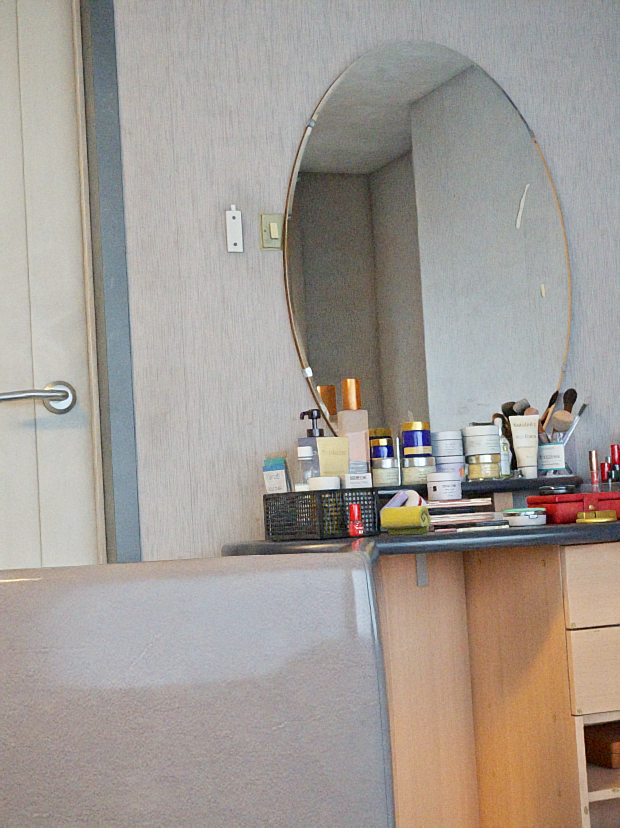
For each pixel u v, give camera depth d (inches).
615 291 117.44
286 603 58.56
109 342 101.00
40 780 58.41
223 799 57.89
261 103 107.07
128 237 102.38
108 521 101.76
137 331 102.07
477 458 106.00
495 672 104.07
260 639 58.39
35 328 102.90
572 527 92.72
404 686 105.57
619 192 118.38
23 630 59.10
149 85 103.90
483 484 104.77
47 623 59.08
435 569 107.29
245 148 106.29
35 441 102.44
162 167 103.76
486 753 105.67
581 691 94.66
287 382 106.03
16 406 102.13
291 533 96.83
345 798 57.73
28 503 101.89
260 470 104.68
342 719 57.96
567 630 95.41
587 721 95.51
